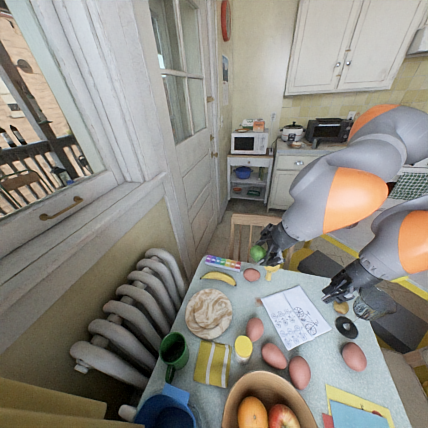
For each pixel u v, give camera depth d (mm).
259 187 2691
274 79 1980
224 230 2201
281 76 1948
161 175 821
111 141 672
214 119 1566
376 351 551
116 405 780
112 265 655
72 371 551
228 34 1620
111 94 567
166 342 547
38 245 462
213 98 1404
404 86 1734
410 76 1685
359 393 479
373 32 1399
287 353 560
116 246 662
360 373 512
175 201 1036
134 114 640
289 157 1899
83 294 554
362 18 1373
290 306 664
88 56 518
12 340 384
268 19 1719
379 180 310
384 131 419
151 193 802
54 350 490
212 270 837
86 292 564
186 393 331
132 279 649
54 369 497
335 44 1493
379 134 414
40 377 464
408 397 640
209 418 457
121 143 671
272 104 2127
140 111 667
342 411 449
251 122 2140
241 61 1966
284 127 2051
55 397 227
